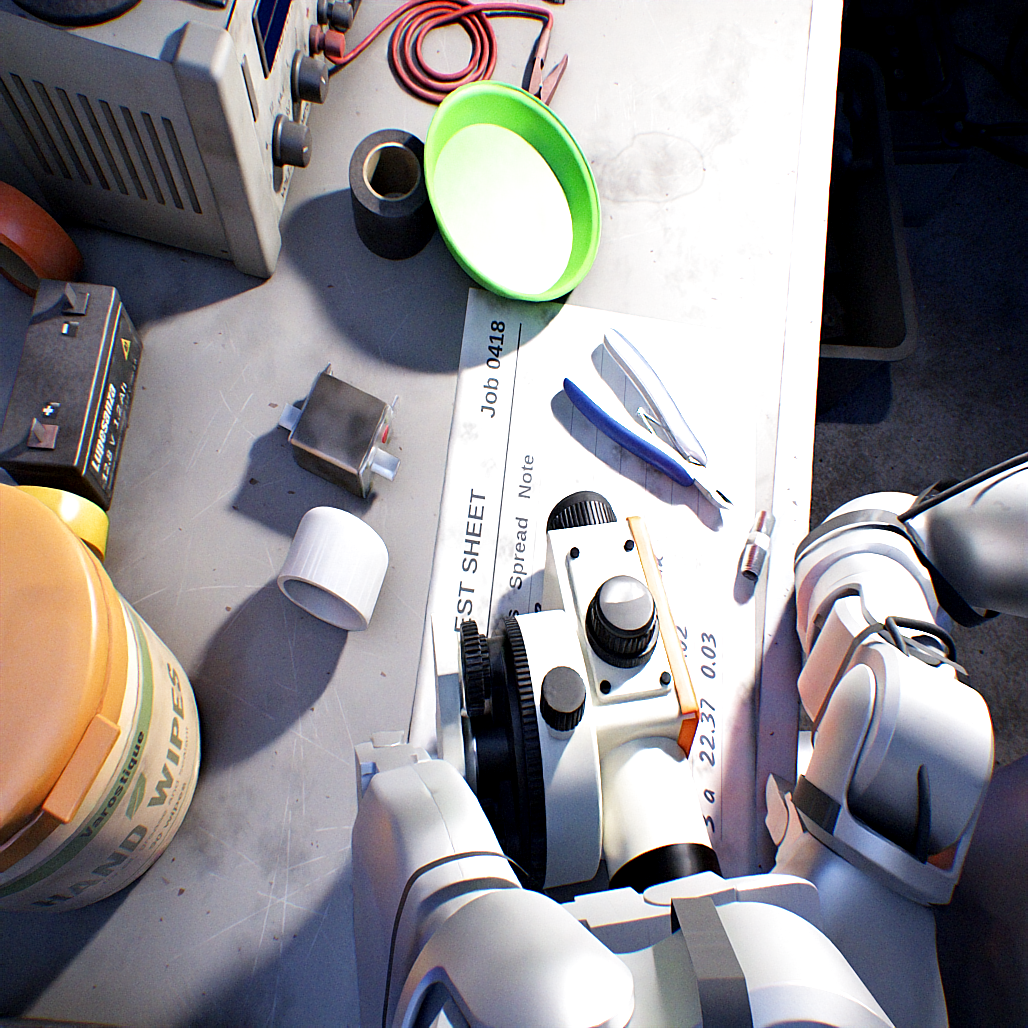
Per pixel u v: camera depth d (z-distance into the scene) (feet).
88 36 1.546
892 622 1.168
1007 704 4.833
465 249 1.911
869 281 5.047
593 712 1.356
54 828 1.131
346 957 1.524
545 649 1.348
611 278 2.028
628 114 2.191
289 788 1.608
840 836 1.089
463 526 1.799
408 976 0.684
